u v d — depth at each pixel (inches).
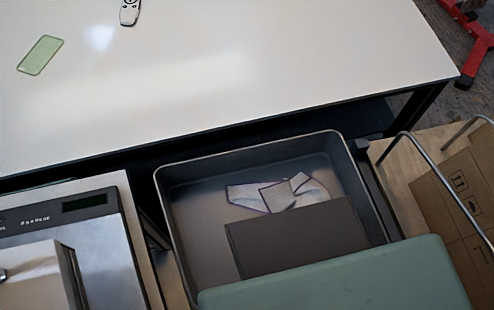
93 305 30.93
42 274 15.16
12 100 48.61
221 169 36.98
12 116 47.84
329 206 25.02
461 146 41.28
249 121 48.25
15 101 48.56
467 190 33.55
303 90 49.46
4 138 46.82
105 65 50.42
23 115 47.90
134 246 35.81
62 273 15.36
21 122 47.57
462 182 33.86
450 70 50.85
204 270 35.04
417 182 38.55
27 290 14.93
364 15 53.64
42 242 15.60
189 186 37.65
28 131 47.17
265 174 38.15
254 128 68.71
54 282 15.07
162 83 49.57
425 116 80.31
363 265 20.10
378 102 70.75
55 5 53.84
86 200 35.42
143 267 35.18
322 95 49.26
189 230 36.24
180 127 47.56
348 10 53.89
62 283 15.07
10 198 37.13
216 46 51.54
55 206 35.27
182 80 49.75
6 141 46.69
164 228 71.97
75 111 48.14
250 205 37.06
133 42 51.66
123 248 32.55
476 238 33.45
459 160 33.78
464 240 34.62
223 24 52.77
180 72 50.14
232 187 37.61
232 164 36.51
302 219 24.72
